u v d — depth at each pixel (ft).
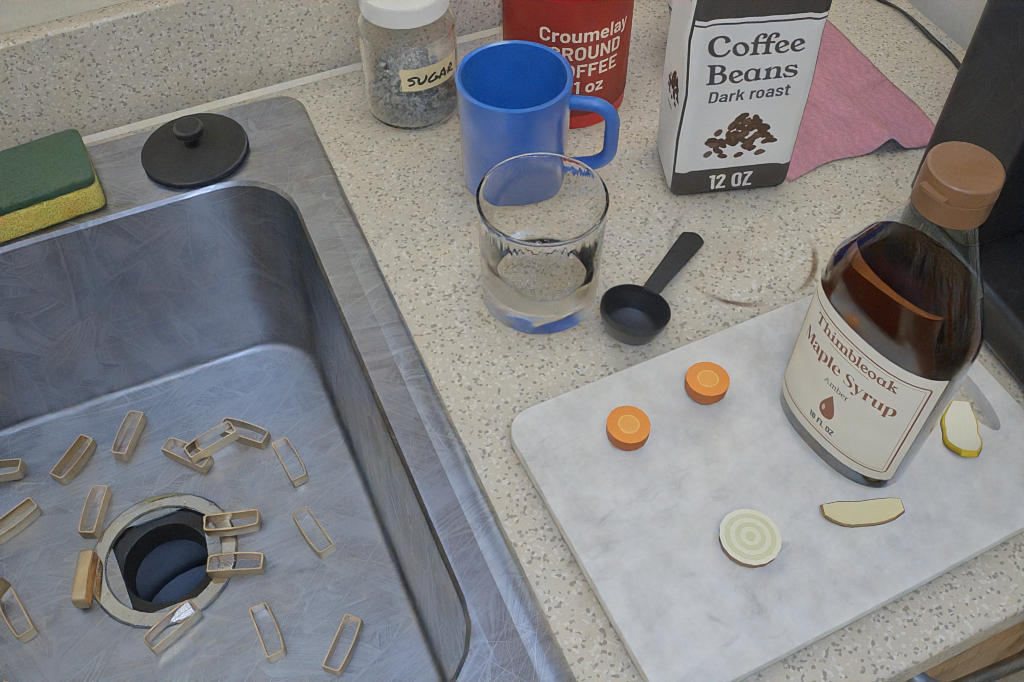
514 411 2.029
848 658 1.706
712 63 2.090
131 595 2.426
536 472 1.899
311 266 2.397
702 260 2.286
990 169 1.390
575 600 1.776
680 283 2.242
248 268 2.652
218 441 2.597
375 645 2.329
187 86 2.563
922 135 2.549
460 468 1.931
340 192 2.411
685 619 1.716
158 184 2.438
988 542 1.802
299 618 2.370
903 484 1.879
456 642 1.950
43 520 2.530
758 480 1.886
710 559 1.786
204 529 2.469
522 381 2.075
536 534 1.858
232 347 2.836
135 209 2.390
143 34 2.403
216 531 2.470
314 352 2.822
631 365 2.100
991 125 1.911
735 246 2.313
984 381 2.028
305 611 2.381
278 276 2.673
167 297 2.612
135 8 2.359
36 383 2.631
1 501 2.563
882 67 2.740
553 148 2.262
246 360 2.849
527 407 2.035
